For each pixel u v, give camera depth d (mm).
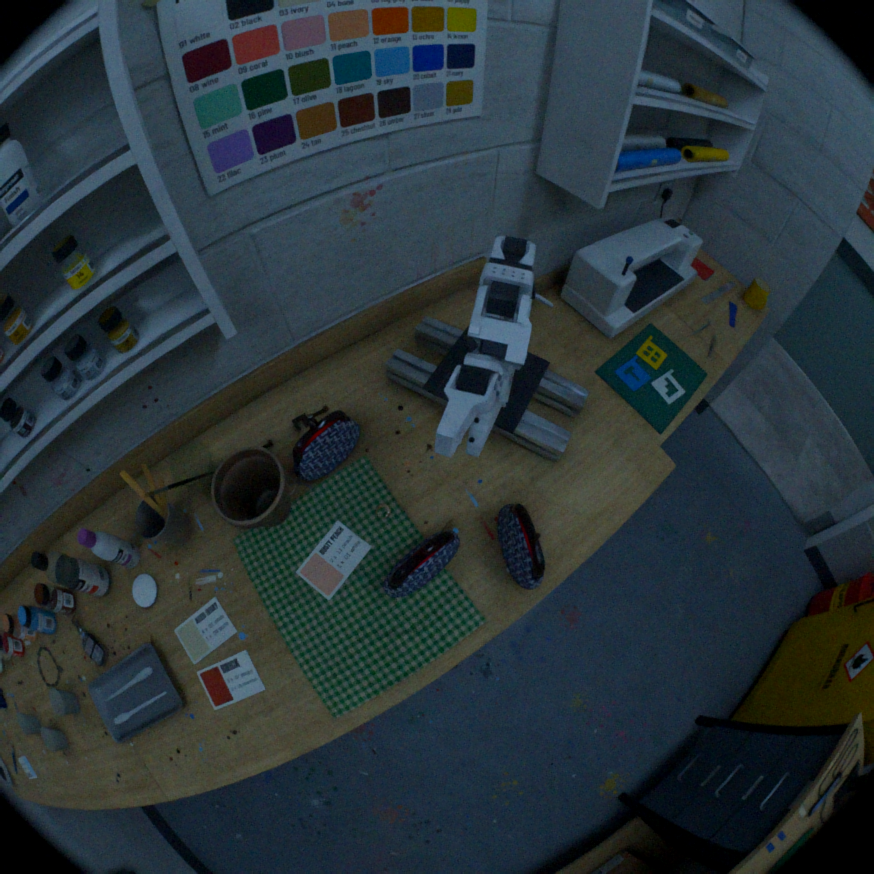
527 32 353
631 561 1356
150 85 198
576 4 290
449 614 486
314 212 465
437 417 634
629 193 869
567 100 461
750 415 1680
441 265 707
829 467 1505
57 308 263
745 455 1565
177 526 492
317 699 426
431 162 506
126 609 463
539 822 859
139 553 508
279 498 462
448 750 1040
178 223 287
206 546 526
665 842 594
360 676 444
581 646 1211
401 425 627
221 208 376
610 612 1265
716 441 1606
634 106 585
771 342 1917
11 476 297
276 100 302
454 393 347
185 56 192
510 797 931
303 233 481
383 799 935
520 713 1101
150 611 467
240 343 557
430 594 500
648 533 1408
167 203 263
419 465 593
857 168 369
